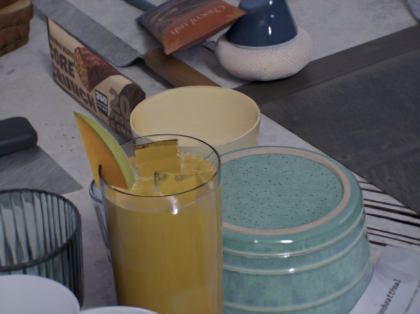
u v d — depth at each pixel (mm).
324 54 1054
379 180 856
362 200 712
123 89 895
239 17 982
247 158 754
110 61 1058
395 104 959
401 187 846
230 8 976
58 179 881
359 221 701
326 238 677
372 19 1118
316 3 1159
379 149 896
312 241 673
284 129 934
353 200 702
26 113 981
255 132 804
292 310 686
